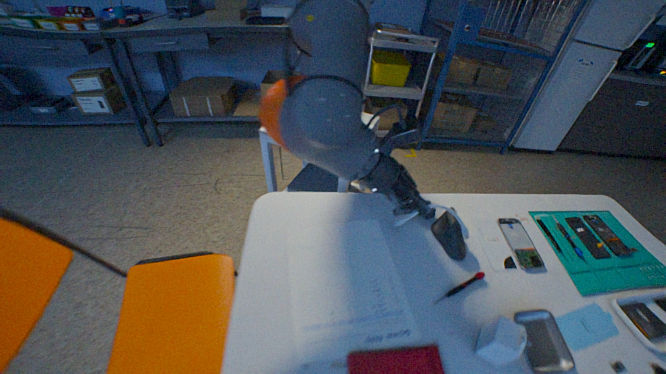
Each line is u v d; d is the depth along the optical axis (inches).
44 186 58.67
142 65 79.93
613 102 77.30
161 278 28.29
